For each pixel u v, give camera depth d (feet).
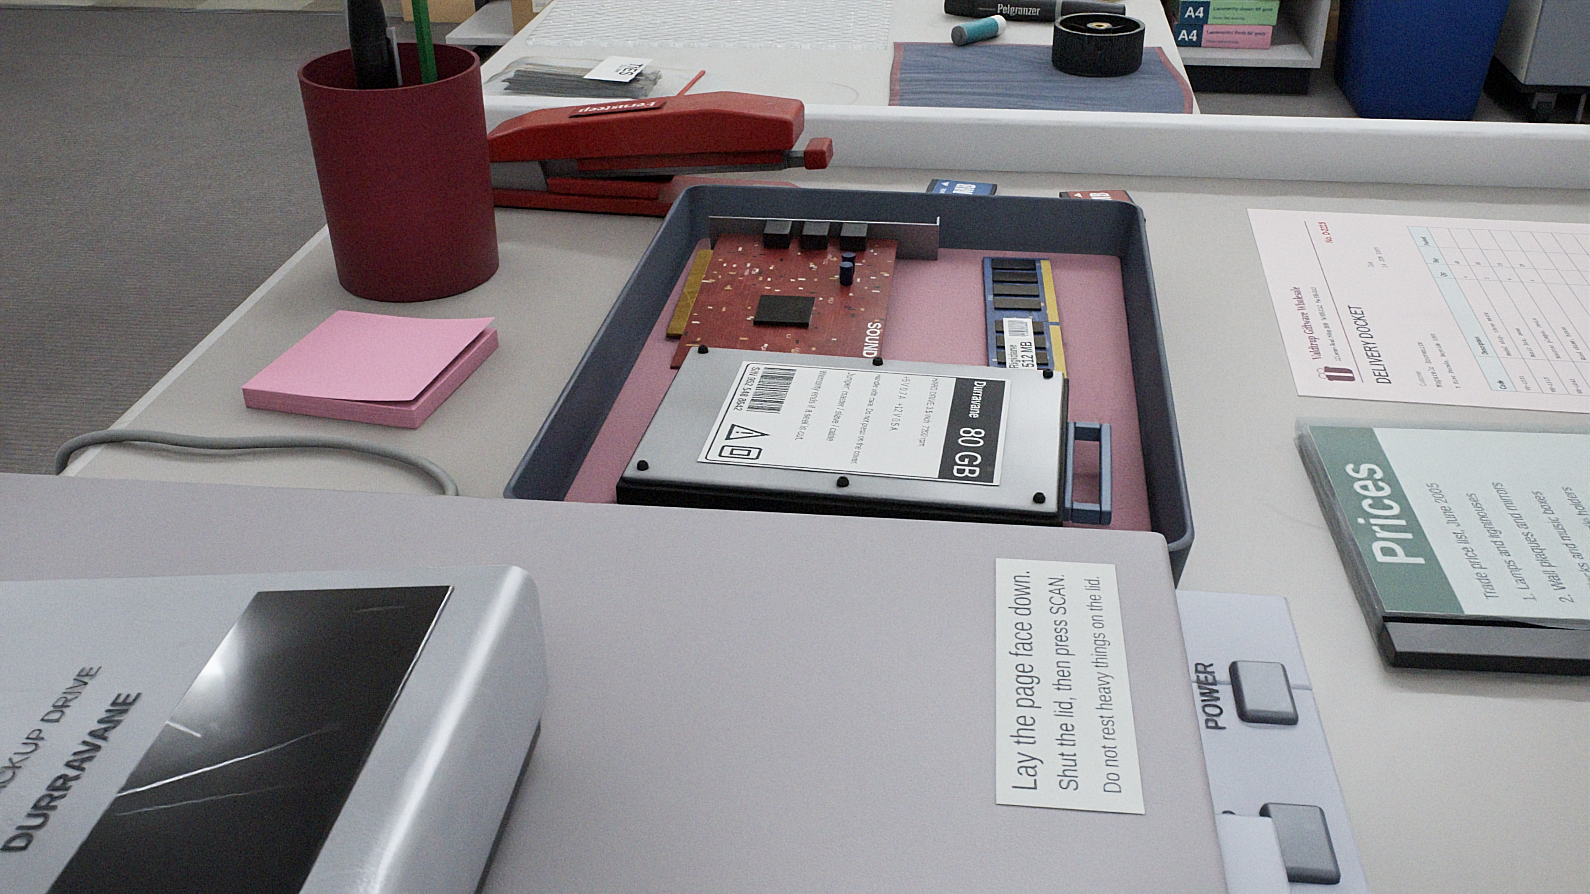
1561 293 2.255
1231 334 2.150
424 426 1.938
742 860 0.969
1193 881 0.950
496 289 2.314
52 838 0.809
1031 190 2.667
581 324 2.201
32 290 8.122
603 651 1.161
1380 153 2.658
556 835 0.990
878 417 1.722
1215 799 1.104
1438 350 2.093
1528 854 1.269
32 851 0.802
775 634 1.178
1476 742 1.392
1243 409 1.955
